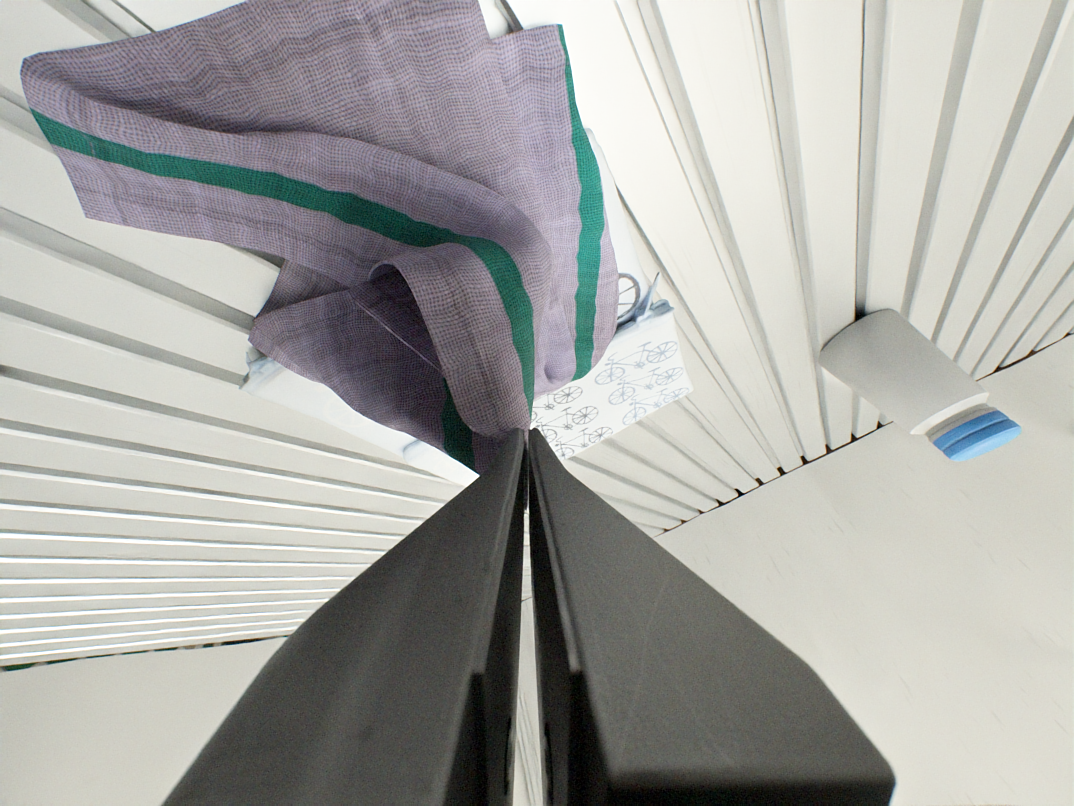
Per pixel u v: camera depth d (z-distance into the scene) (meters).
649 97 0.129
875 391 0.273
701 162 0.157
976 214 0.237
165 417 0.176
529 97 0.114
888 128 0.164
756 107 0.141
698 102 0.134
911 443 0.505
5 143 0.096
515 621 0.067
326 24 0.094
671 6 0.112
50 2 0.082
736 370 0.290
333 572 0.377
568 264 0.156
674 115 0.147
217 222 0.120
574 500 0.061
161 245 0.122
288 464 0.226
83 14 0.087
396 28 0.097
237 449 0.204
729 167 0.157
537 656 0.071
